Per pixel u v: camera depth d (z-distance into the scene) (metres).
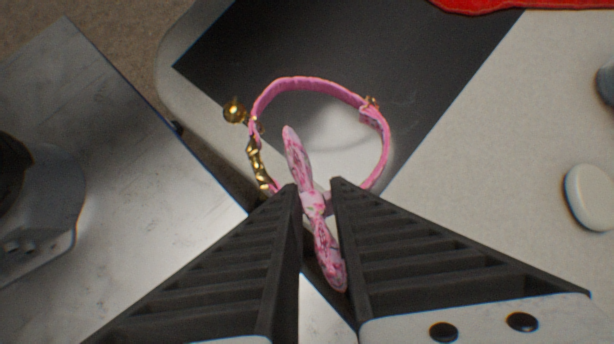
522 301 0.072
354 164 0.365
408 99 0.378
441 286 0.083
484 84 0.382
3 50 1.220
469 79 0.382
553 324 0.066
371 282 0.093
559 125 0.372
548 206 0.355
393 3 0.402
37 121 0.590
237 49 0.392
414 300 0.084
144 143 0.581
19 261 0.535
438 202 0.356
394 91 0.380
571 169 0.348
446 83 0.382
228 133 0.373
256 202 1.080
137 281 0.536
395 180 0.361
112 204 0.561
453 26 0.395
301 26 0.397
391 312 0.084
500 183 0.360
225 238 0.125
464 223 0.352
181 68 0.388
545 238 0.348
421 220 0.114
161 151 0.578
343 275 0.153
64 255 0.545
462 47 0.390
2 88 0.603
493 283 0.082
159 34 1.227
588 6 0.395
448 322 0.070
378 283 0.086
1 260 0.518
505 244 0.347
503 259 0.087
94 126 0.587
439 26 0.396
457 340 0.066
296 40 0.394
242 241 0.121
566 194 0.357
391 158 0.365
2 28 1.238
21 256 0.536
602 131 0.370
